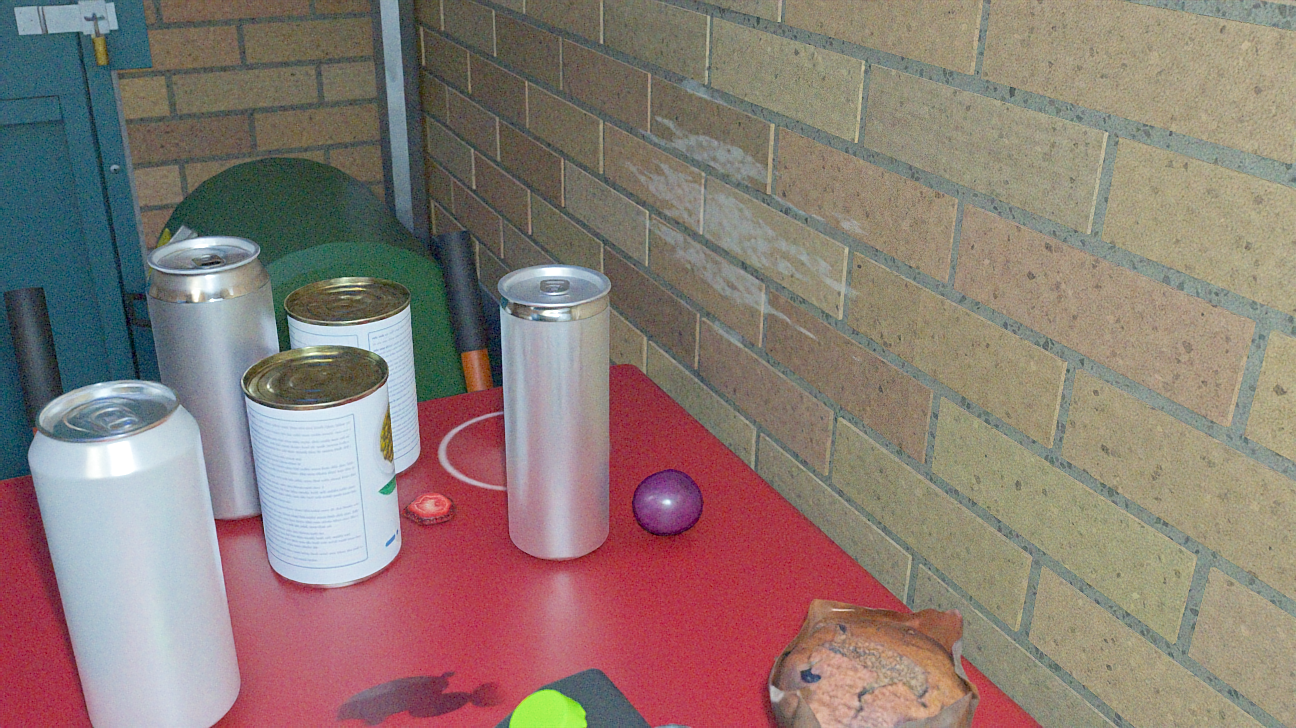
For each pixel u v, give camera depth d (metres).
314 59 1.906
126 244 1.882
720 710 0.552
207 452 0.667
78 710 0.546
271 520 0.628
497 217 1.652
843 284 0.912
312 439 0.597
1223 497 0.621
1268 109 0.559
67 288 1.890
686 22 1.064
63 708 0.547
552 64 1.372
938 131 0.779
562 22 1.322
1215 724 0.654
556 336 0.599
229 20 1.828
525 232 1.567
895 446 0.889
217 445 0.665
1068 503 0.729
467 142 1.731
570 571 0.654
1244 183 0.578
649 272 1.235
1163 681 0.683
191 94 1.843
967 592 0.834
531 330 0.600
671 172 1.142
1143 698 0.700
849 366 0.922
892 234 0.844
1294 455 0.579
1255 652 0.620
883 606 0.628
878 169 0.846
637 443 0.789
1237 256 0.589
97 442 0.458
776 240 0.987
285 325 1.365
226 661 0.530
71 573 0.479
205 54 1.828
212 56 1.833
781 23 0.930
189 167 1.882
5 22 1.691
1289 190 0.557
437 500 0.712
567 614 0.618
